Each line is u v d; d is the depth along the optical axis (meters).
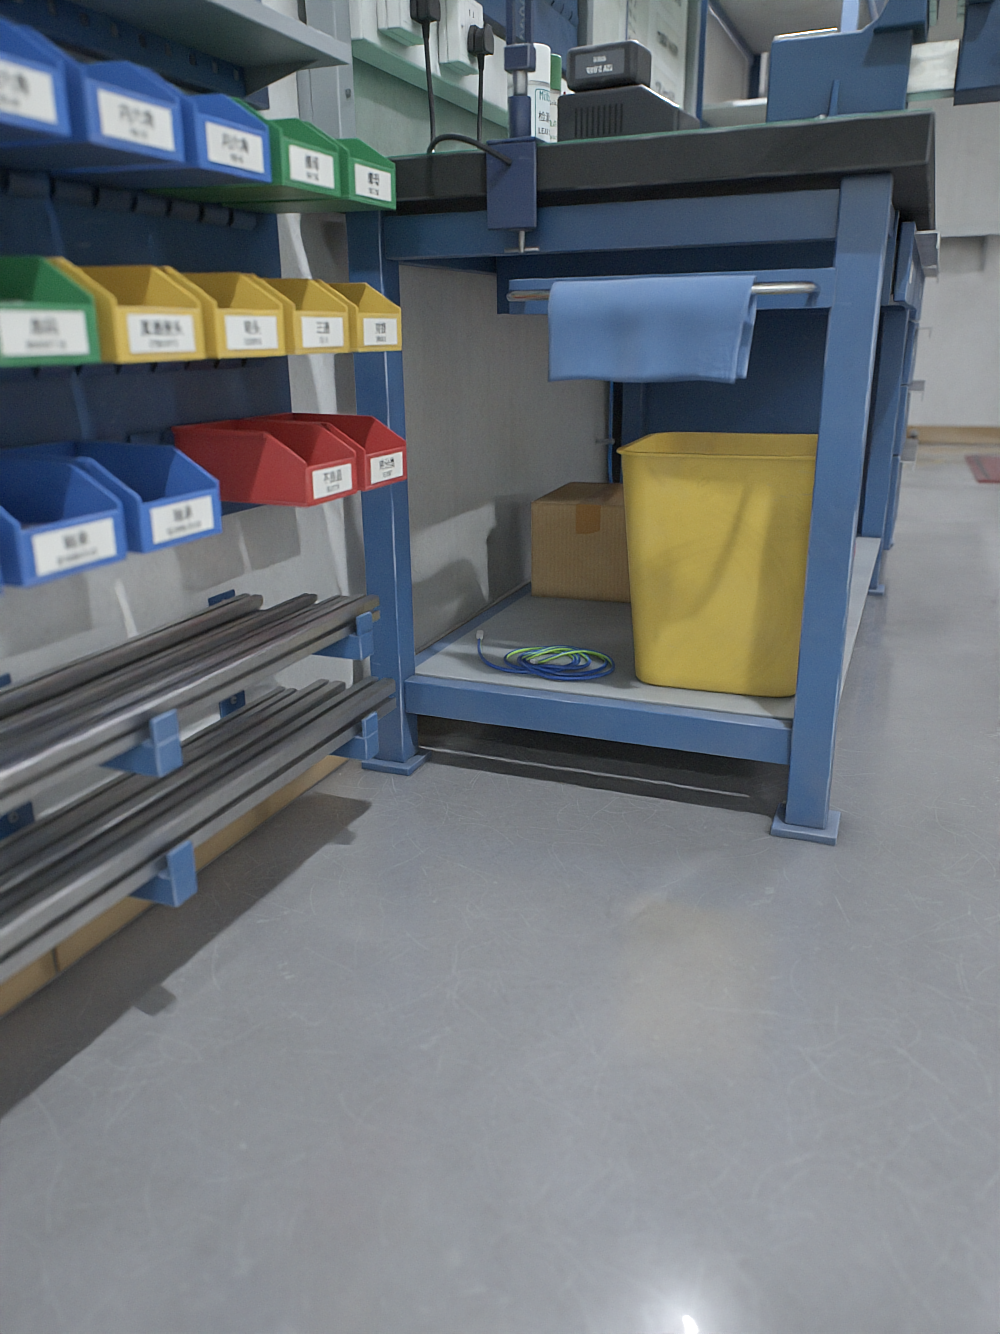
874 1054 0.919
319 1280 0.709
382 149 1.476
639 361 1.133
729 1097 0.870
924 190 1.218
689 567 1.363
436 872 1.235
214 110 0.935
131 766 0.873
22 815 0.983
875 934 1.099
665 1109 0.857
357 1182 0.788
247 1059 0.922
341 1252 0.729
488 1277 0.709
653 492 1.342
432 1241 0.737
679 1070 0.901
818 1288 0.699
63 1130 0.845
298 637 1.063
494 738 1.640
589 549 1.883
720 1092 0.875
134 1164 0.809
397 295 1.347
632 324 1.128
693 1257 0.722
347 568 1.509
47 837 0.884
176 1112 0.862
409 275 1.590
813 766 1.281
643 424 2.608
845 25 2.827
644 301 1.115
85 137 0.739
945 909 1.145
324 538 1.441
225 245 1.143
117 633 1.080
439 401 1.736
